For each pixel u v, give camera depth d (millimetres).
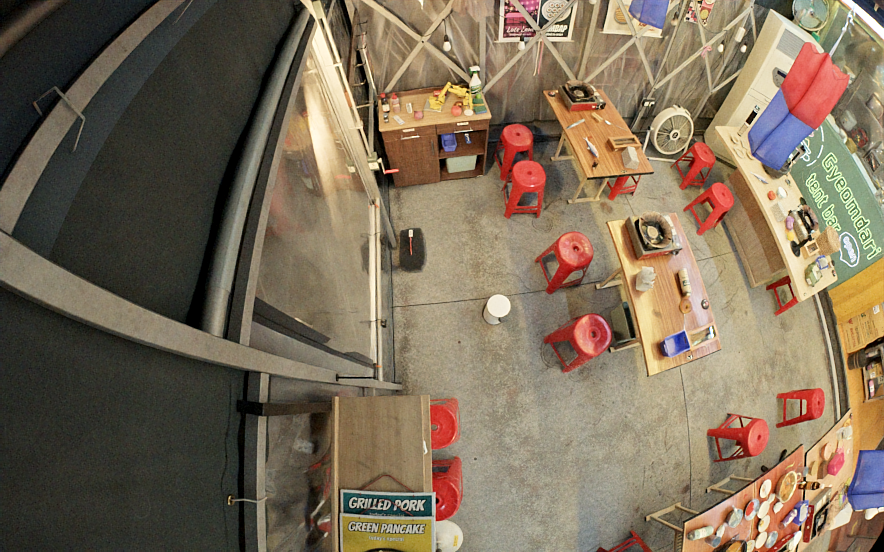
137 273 373
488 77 2847
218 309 469
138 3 338
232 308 522
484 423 1975
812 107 375
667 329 1361
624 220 1773
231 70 633
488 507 1627
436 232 2861
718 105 2883
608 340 1674
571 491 1529
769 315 1541
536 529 1438
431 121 2389
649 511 1209
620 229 1751
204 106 550
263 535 378
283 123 761
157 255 412
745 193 1822
